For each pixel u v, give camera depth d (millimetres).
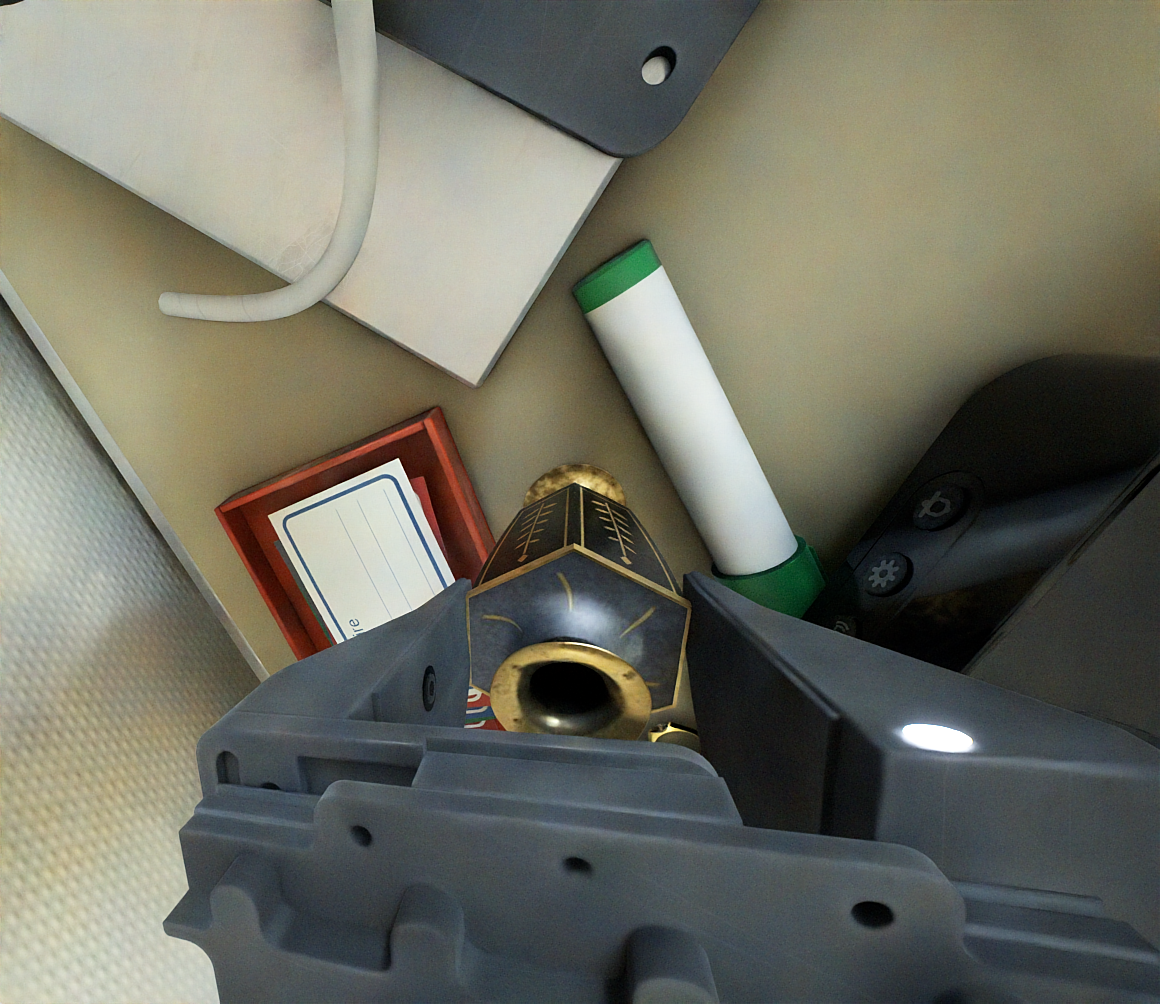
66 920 210
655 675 127
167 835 253
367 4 95
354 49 98
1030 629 116
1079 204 127
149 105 170
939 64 125
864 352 151
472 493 202
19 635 228
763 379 162
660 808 55
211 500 249
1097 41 117
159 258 207
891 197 137
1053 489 115
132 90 169
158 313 217
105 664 255
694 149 145
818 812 69
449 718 123
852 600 151
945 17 122
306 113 157
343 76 102
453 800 58
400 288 169
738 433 156
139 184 181
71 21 167
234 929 64
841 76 131
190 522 259
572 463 190
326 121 156
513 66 130
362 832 64
